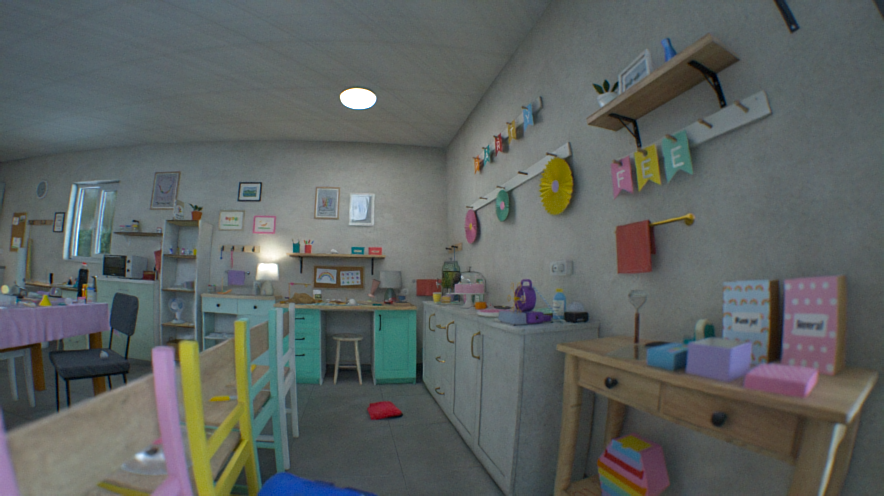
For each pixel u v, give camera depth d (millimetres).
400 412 2162
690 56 622
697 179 784
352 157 3605
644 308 1005
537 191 1801
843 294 314
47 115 2063
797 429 272
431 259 3621
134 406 410
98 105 2186
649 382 659
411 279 3562
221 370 802
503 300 2215
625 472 767
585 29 1249
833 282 318
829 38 294
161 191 3195
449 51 2048
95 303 1585
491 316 1549
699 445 665
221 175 3345
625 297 1108
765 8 429
